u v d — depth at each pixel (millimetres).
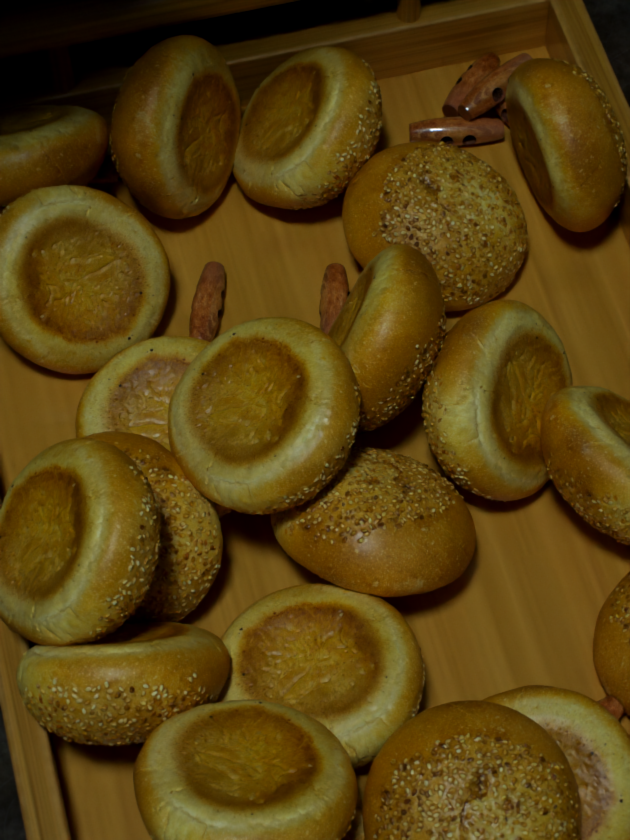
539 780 712
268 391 784
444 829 703
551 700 749
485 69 950
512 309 823
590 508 797
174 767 708
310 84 899
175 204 889
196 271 907
